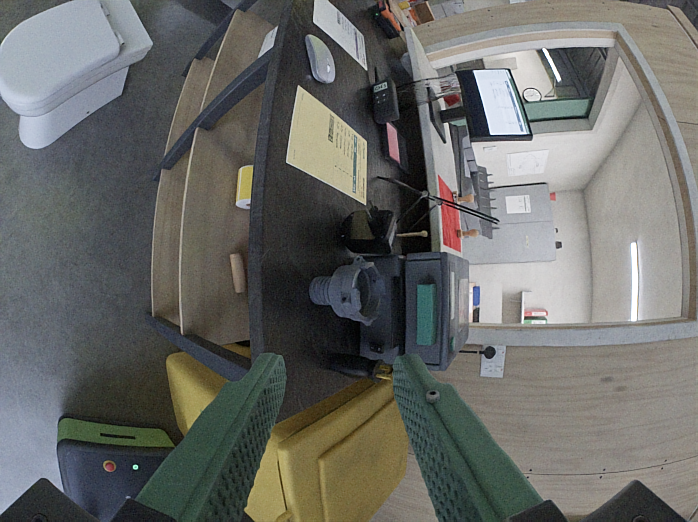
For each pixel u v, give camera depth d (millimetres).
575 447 488
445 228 723
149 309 850
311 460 376
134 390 740
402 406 101
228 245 665
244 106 687
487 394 700
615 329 469
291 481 334
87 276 632
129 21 359
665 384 322
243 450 57
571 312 2480
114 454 446
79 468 320
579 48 1977
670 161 349
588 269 2363
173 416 863
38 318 440
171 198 811
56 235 519
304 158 356
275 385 99
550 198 2435
